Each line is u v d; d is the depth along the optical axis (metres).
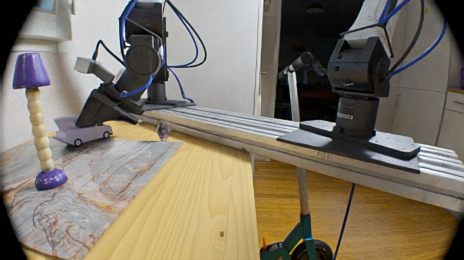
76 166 0.305
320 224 1.302
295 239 0.887
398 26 1.890
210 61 1.092
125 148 0.394
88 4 0.626
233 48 1.071
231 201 0.241
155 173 0.301
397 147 0.272
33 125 0.221
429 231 1.170
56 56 0.526
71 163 0.314
